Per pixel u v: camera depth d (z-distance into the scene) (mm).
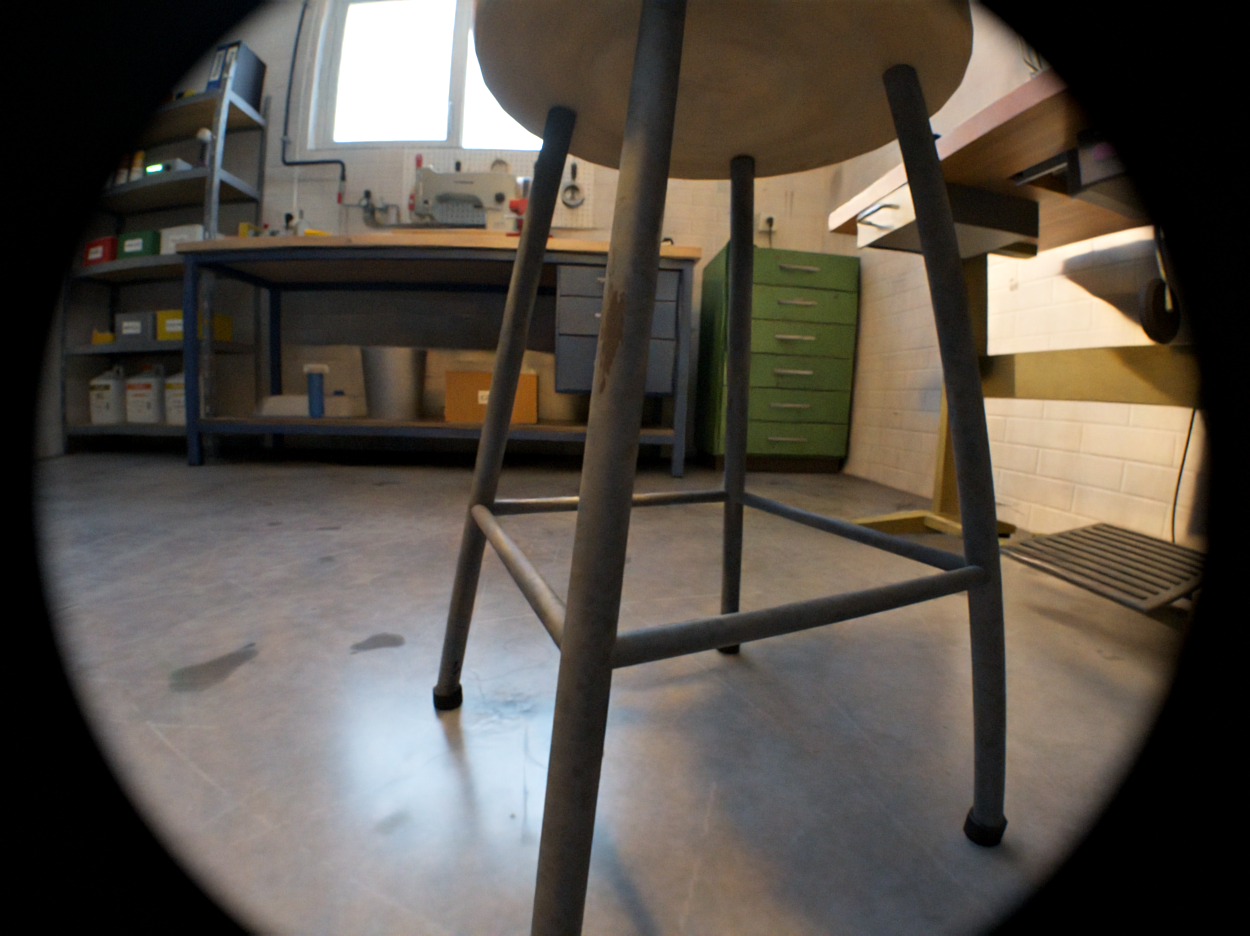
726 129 390
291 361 2478
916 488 1804
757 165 452
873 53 276
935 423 1704
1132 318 967
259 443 2494
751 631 225
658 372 1925
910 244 1021
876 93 319
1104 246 1024
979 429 297
